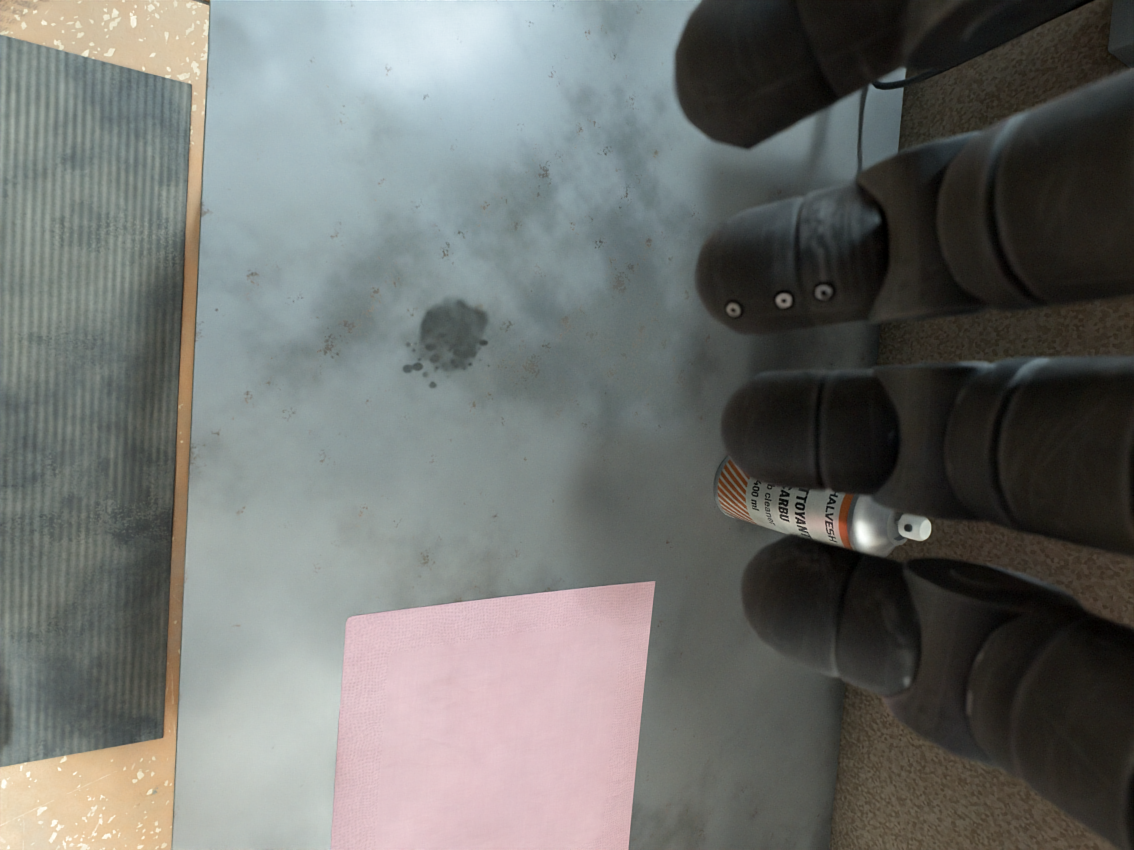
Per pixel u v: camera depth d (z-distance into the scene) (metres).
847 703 0.703
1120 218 0.067
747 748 0.631
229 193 0.372
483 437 0.464
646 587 0.550
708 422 0.571
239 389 0.383
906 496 0.106
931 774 0.618
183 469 1.123
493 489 0.471
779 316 0.107
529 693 0.500
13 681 1.025
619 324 0.515
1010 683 0.085
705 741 0.601
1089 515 0.081
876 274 0.095
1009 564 0.564
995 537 0.575
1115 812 0.072
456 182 0.439
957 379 0.099
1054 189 0.071
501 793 0.494
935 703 0.096
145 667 1.114
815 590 0.109
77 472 1.045
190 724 0.384
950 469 0.098
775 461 0.119
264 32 0.374
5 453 0.997
